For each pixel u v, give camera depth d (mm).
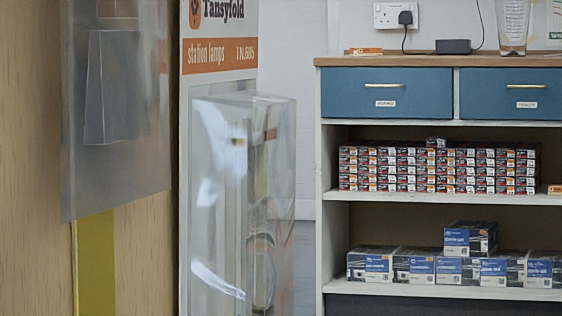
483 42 4563
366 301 4343
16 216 416
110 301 485
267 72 6692
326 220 4385
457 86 4169
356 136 4692
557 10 4488
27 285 424
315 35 6614
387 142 4516
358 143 4484
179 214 549
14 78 413
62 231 449
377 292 4290
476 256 4310
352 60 4226
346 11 4675
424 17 4607
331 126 4432
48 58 436
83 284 461
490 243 4345
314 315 4433
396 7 4598
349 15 4673
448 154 4302
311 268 5323
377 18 4619
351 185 4392
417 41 4620
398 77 4198
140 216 519
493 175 4269
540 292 4197
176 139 557
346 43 4685
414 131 4638
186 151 552
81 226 459
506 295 4185
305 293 4811
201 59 567
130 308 510
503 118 4125
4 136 407
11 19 410
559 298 4143
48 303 439
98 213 473
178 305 563
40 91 431
